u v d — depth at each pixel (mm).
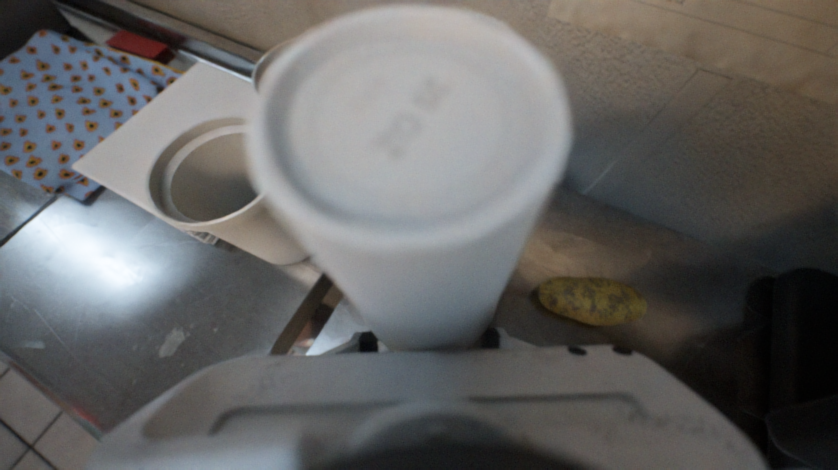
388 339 144
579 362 126
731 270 316
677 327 292
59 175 369
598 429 87
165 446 72
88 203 377
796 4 174
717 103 236
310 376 118
